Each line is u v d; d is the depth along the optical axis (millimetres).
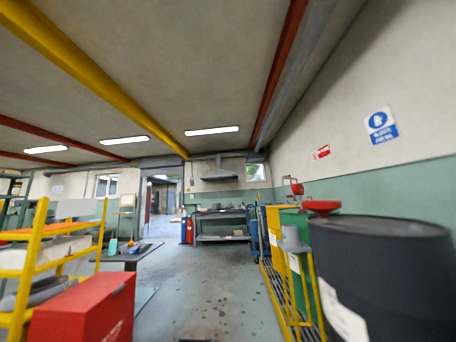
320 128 1587
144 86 1584
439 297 446
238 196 3749
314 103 1659
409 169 803
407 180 817
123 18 973
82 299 835
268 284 1508
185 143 3331
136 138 2800
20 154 3341
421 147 743
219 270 2051
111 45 1140
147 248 1625
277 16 1017
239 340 1032
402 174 840
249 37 1148
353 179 1199
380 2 871
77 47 1128
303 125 1948
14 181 1845
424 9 678
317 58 1364
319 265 763
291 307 1156
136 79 1485
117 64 1305
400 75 808
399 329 473
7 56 1155
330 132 1433
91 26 1004
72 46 1117
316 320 991
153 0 894
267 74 1523
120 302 957
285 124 2569
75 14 931
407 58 768
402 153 832
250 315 1247
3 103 1679
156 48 1189
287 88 1430
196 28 1064
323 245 719
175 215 9063
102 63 1285
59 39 1039
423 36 694
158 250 3000
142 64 1323
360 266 569
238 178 3866
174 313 1317
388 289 505
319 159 1651
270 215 1858
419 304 459
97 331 785
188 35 1108
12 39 1039
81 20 965
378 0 881
